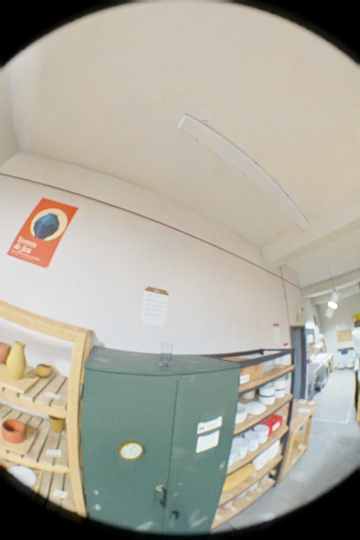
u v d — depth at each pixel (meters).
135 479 0.229
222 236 1.866
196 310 1.280
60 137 0.853
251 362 0.824
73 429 0.303
